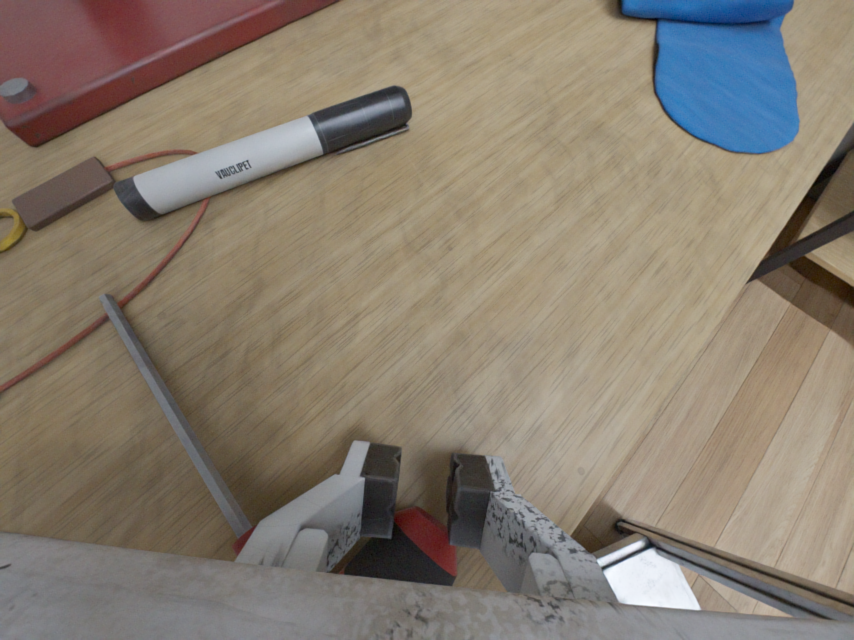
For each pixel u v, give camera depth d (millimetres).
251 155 137
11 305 125
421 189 150
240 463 105
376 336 122
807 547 823
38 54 164
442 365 119
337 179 152
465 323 125
